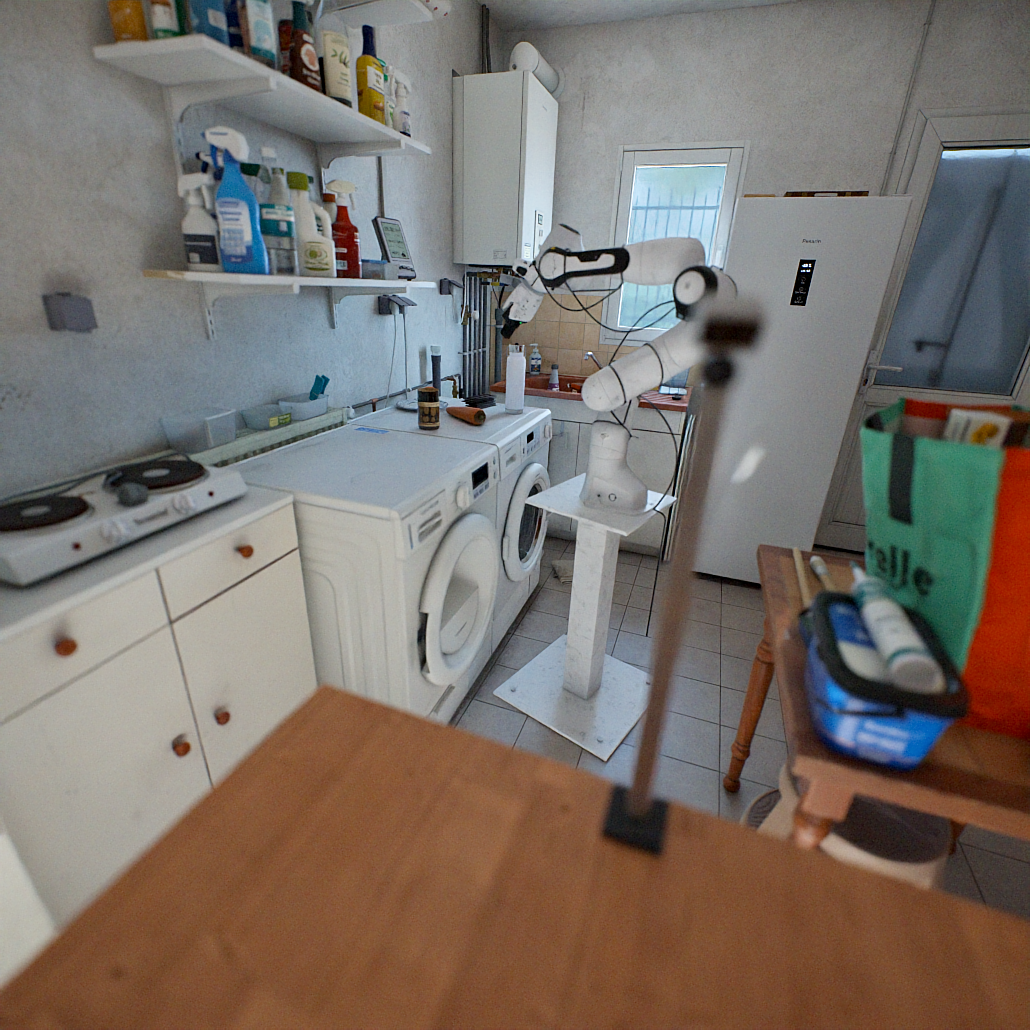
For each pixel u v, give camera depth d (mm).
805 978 425
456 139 2418
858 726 702
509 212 2448
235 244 1192
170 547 991
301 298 1723
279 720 1354
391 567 1262
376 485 1337
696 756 1665
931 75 2267
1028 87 2185
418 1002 401
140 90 1173
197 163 1322
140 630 953
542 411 2202
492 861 501
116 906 453
